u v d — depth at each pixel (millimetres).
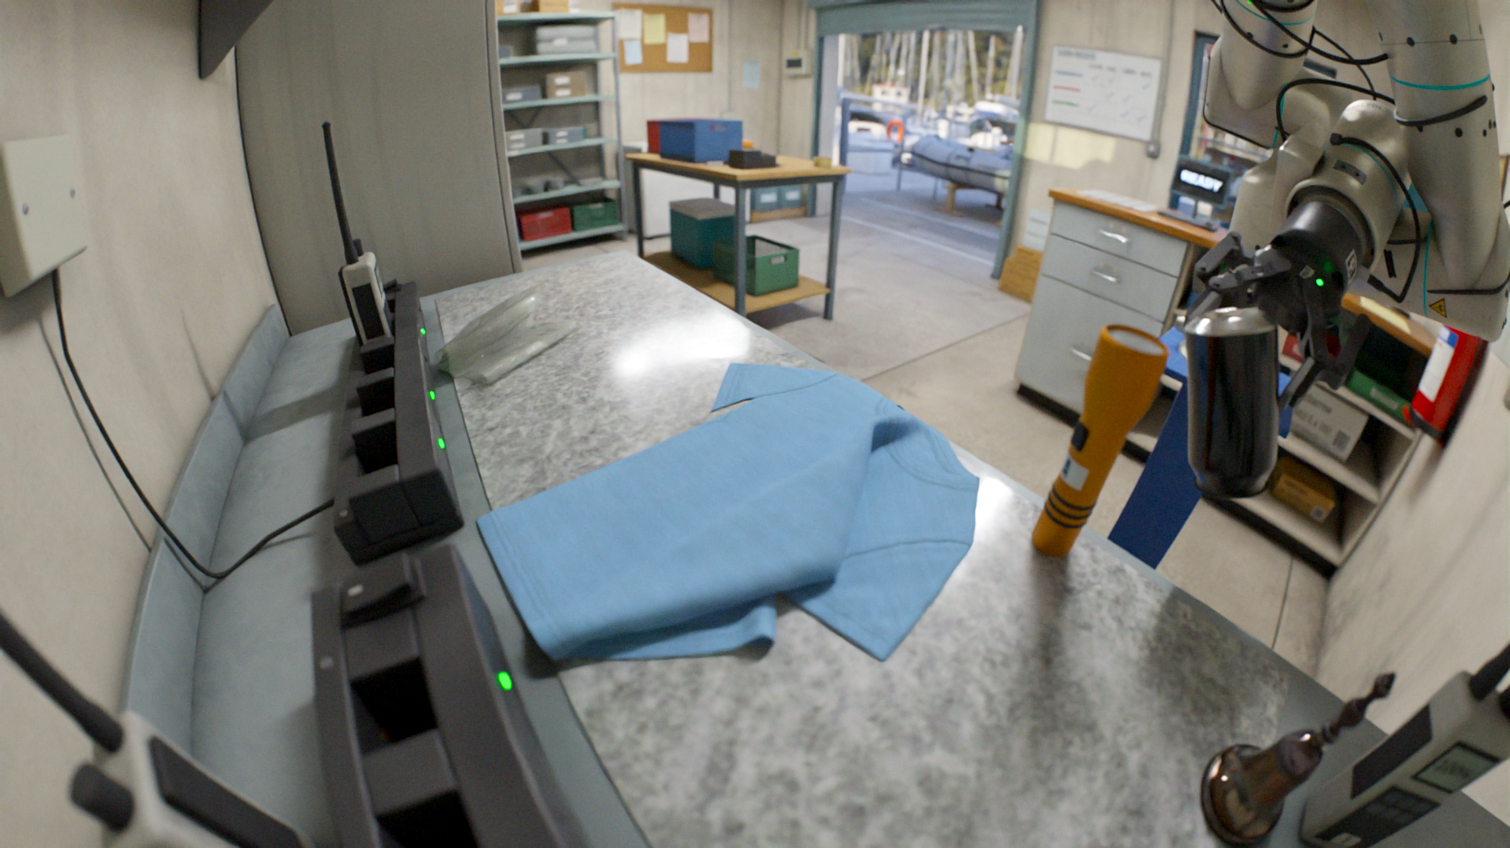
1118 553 315
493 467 383
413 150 669
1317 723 165
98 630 101
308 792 148
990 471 398
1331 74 1425
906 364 2484
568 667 244
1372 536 935
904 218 5517
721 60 4571
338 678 159
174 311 286
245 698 177
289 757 160
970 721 221
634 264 837
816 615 280
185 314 309
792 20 4587
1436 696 69
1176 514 625
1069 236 1768
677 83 4440
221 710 163
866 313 3027
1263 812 124
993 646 259
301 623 235
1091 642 254
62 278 114
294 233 597
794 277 2784
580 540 322
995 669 247
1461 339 521
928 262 4032
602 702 229
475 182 757
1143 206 1724
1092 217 1664
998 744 209
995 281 3712
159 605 164
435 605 202
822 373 523
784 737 218
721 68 4615
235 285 449
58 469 101
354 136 598
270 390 473
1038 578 300
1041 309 1970
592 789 190
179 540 215
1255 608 1141
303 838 119
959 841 169
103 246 164
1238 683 209
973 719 222
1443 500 547
